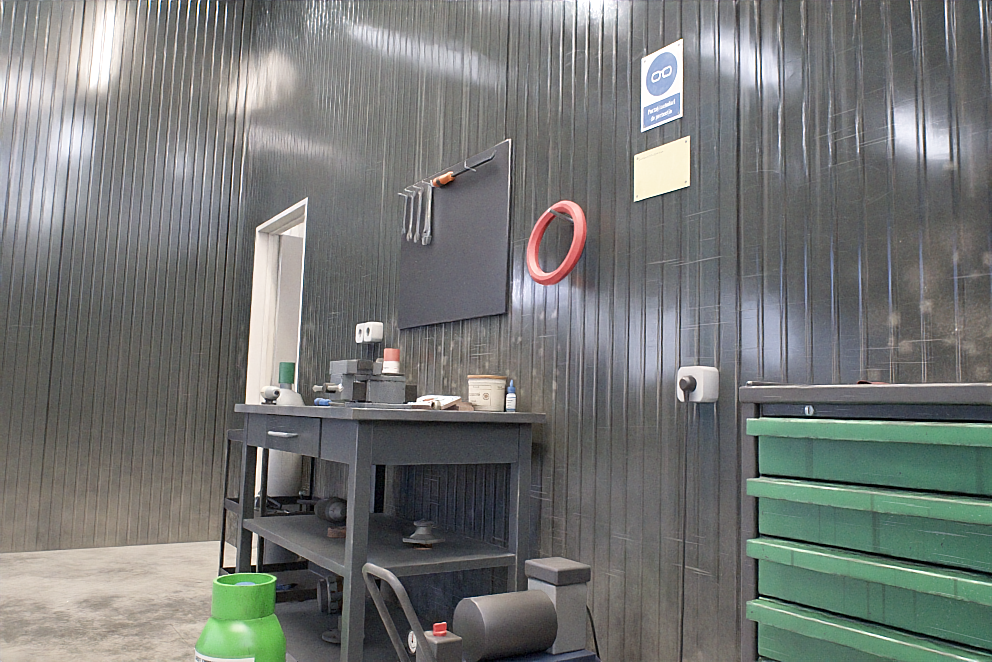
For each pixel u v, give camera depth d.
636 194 2.137
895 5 1.553
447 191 3.007
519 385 2.528
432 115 3.189
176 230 5.187
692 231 1.960
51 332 4.738
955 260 1.418
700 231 1.938
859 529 1.013
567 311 2.353
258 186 5.201
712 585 1.819
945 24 1.465
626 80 2.213
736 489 1.785
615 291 2.182
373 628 2.662
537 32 2.605
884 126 1.554
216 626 2.077
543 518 2.369
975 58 1.414
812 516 1.071
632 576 2.037
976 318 1.379
